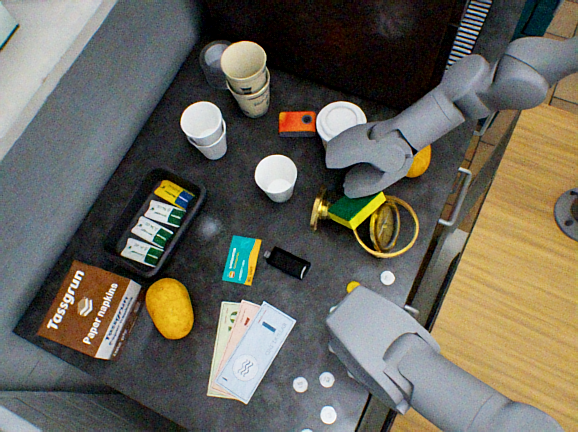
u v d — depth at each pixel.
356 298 0.548
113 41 0.816
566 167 0.902
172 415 0.782
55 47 0.475
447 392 0.474
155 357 0.817
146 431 1.015
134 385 0.804
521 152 0.920
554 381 0.776
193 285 0.855
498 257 0.854
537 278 0.835
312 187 0.902
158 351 0.820
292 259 0.844
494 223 0.876
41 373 0.995
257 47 0.855
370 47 0.811
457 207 0.989
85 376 1.170
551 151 0.915
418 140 0.704
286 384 0.783
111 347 0.782
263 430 0.762
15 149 0.714
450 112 0.671
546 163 0.908
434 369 0.495
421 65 0.795
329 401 0.769
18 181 0.742
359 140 0.733
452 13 0.701
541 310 0.816
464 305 0.830
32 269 0.848
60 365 1.049
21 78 0.465
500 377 0.785
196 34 1.041
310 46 0.880
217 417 0.775
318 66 0.924
